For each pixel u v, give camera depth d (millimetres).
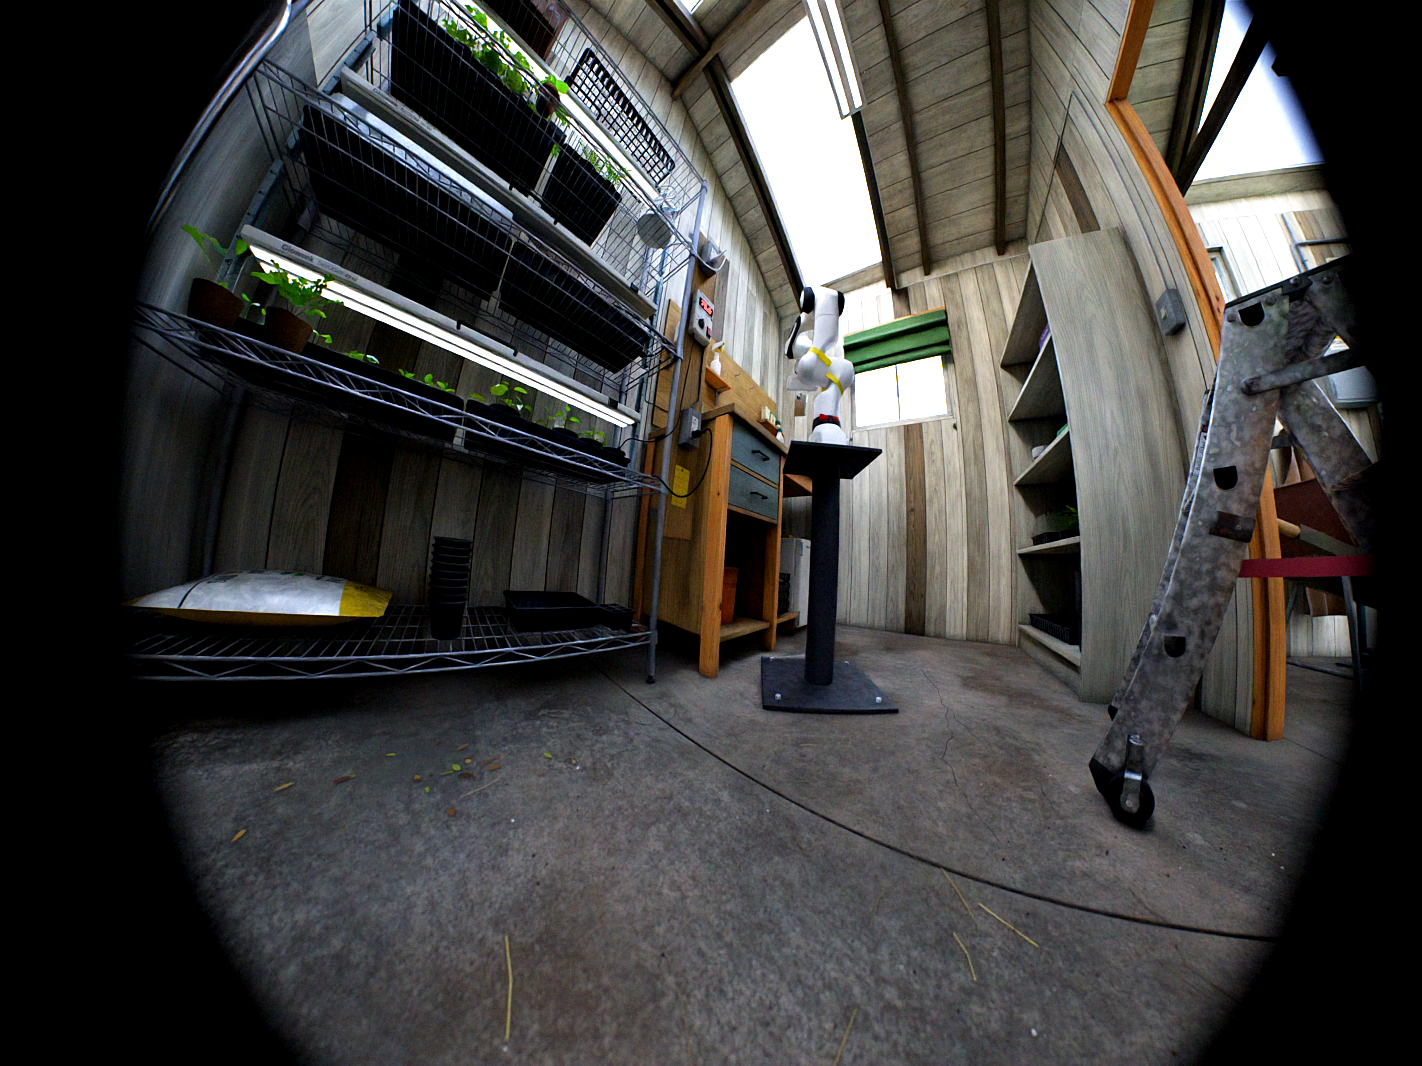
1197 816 196
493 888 217
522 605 842
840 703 814
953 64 1025
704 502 1123
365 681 440
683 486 1072
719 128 1696
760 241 2292
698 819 399
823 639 965
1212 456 227
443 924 161
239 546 279
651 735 609
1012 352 1402
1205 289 380
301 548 397
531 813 334
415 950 129
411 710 431
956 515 1693
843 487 2214
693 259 1078
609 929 220
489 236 574
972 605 1564
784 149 1731
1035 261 865
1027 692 796
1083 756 433
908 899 264
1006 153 1216
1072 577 1194
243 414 281
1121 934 137
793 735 668
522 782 383
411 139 409
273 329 206
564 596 969
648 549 1314
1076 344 768
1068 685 774
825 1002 173
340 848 159
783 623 1734
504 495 883
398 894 160
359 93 275
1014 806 368
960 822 366
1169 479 553
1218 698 361
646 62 1290
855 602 2040
